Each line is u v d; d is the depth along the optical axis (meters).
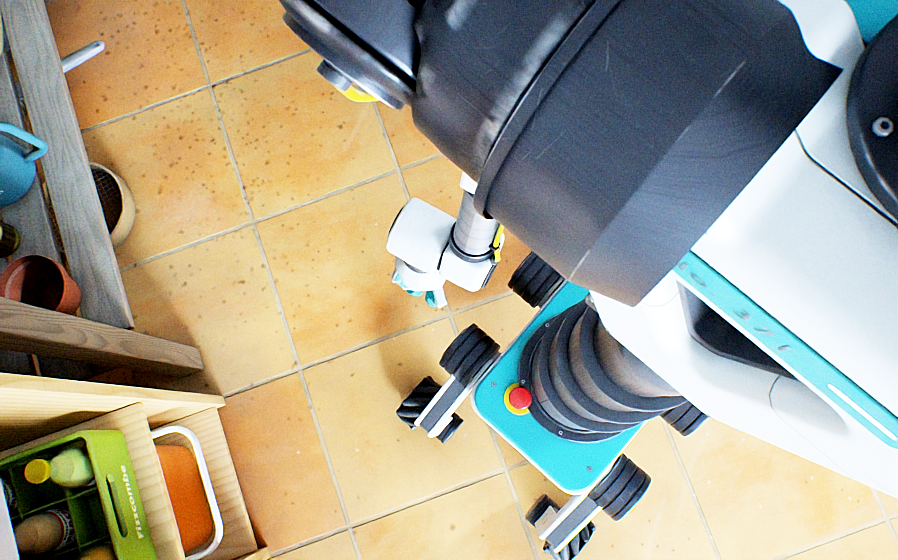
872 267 0.266
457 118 0.293
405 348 1.661
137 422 1.261
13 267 1.325
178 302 1.704
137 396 1.247
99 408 1.212
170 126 1.776
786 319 0.278
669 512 1.577
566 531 1.322
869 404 0.282
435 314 1.671
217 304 1.699
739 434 1.597
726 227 0.268
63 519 1.168
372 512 1.606
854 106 0.258
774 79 0.252
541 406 1.212
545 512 1.496
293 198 1.732
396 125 1.749
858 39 0.269
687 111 0.250
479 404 1.237
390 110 1.756
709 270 0.290
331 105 1.765
